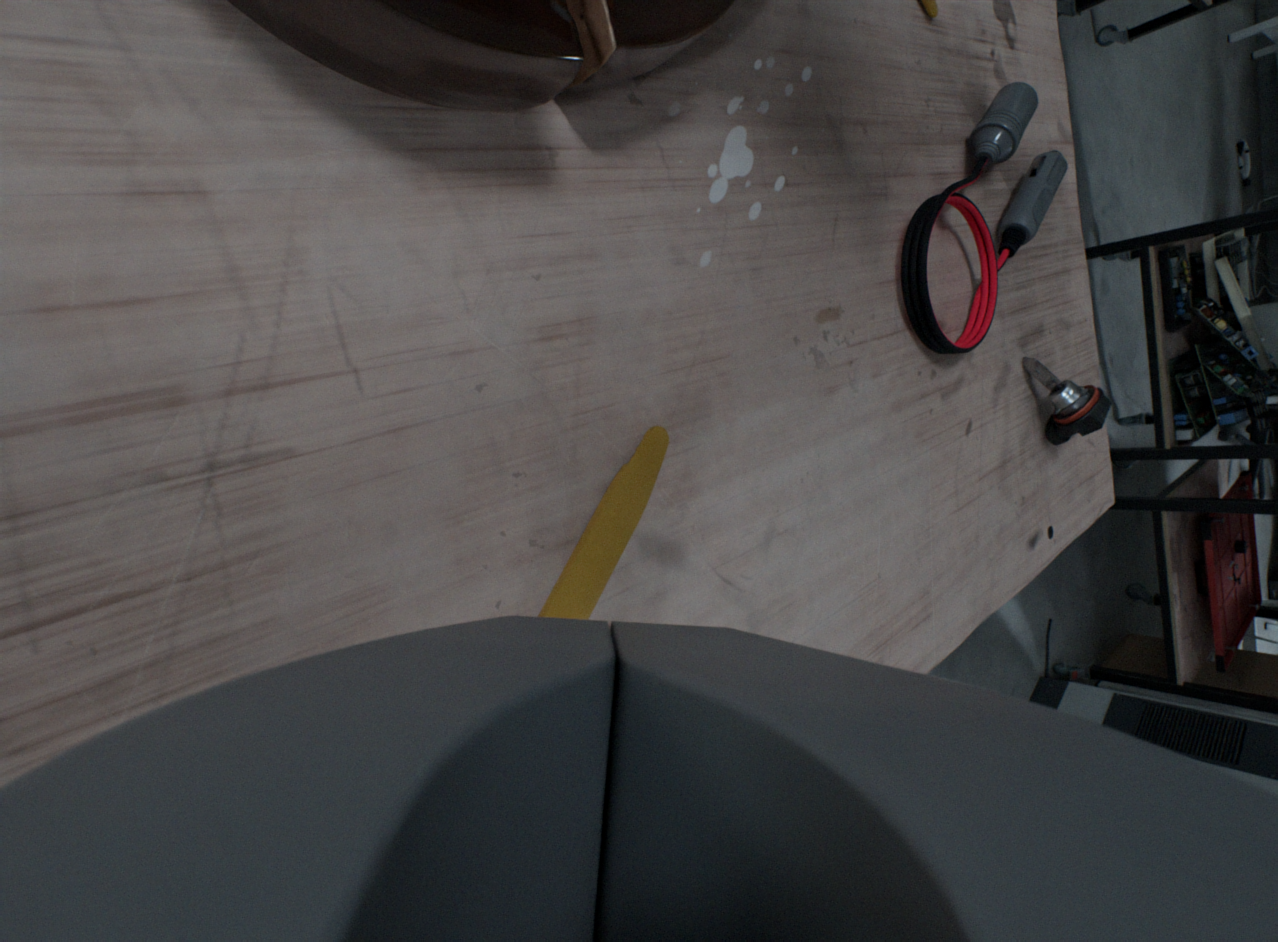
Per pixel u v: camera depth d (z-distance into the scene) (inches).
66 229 5.88
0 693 5.58
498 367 8.40
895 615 13.64
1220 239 91.94
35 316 5.75
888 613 13.49
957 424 15.30
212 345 6.53
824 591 12.25
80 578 5.90
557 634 2.70
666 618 9.98
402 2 6.17
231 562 6.60
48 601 5.77
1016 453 17.11
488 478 8.29
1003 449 16.67
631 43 7.92
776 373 11.56
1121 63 118.26
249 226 6.75
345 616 7.24
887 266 13.68
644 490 9.55
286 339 6.94
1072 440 19.33
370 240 7.47
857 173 13.11
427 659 2.05
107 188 6.06
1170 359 85.03
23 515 5.68
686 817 1.98
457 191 8.10
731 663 2.32
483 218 8.31
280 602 6.86
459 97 7.61
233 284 6.65
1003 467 16.65
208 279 6.52
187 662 6.36
